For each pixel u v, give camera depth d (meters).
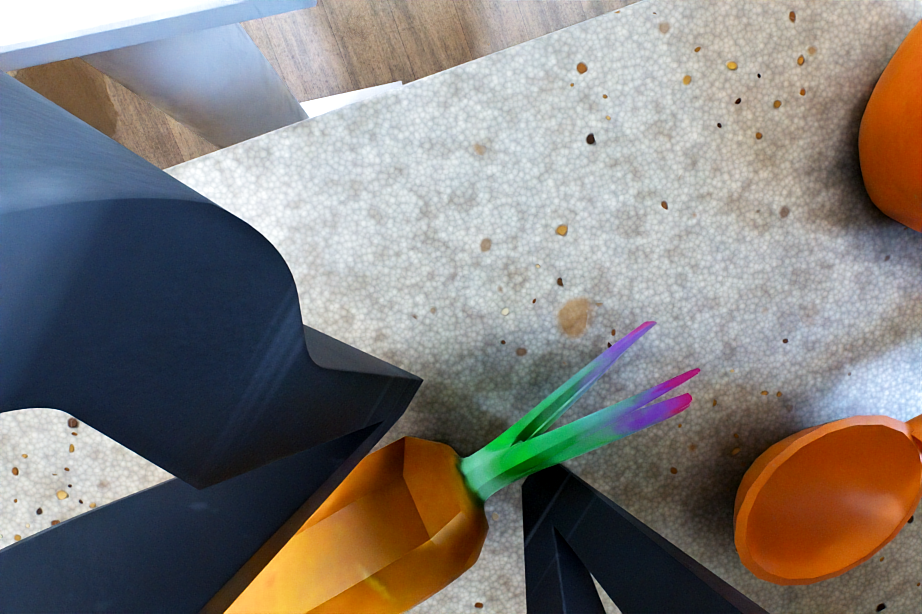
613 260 0.082
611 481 0.087
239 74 0.390
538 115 0.078
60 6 0.140
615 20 0.077
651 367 0.085
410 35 0.929
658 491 0.087
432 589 0.056
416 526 0.054
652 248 0.082
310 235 0.078
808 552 0.080
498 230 0.080
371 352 0.081
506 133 0.078
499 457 0.063
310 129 0.076
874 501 0.080
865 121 0.073
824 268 0.084
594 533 0.050
